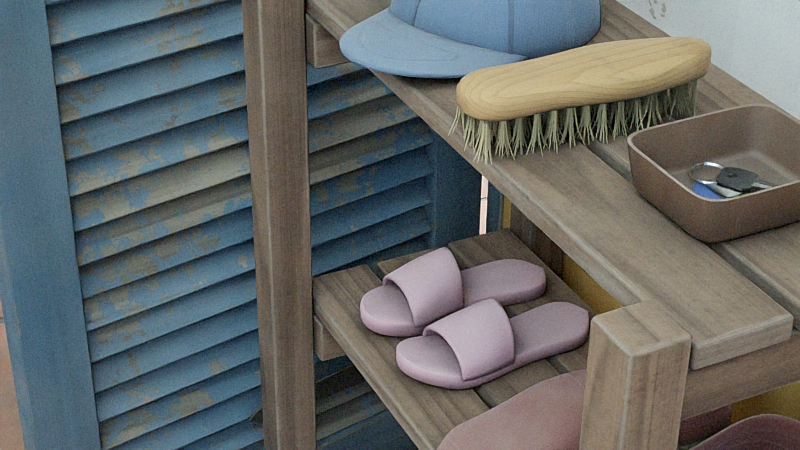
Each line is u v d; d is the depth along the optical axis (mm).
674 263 835
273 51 1164
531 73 933
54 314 1278
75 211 1262
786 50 1053
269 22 1150
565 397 1095
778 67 1065
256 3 1142
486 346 1194
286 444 1373
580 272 1400
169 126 1272
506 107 914
